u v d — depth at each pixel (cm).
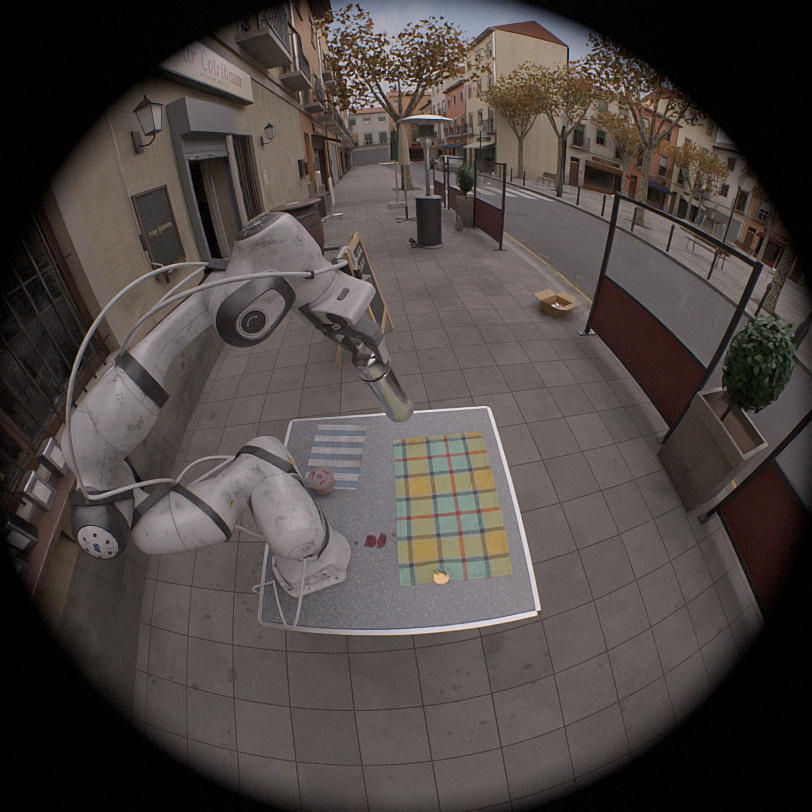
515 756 66.7
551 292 309.6
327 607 66.3
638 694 73.2
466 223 535.6
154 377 34.4
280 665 102.9
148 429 33.0
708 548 115.5
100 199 93.1
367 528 82.0
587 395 213.8
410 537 79.7
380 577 72.2
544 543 142.3
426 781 62.1
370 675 102.2
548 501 158.9
